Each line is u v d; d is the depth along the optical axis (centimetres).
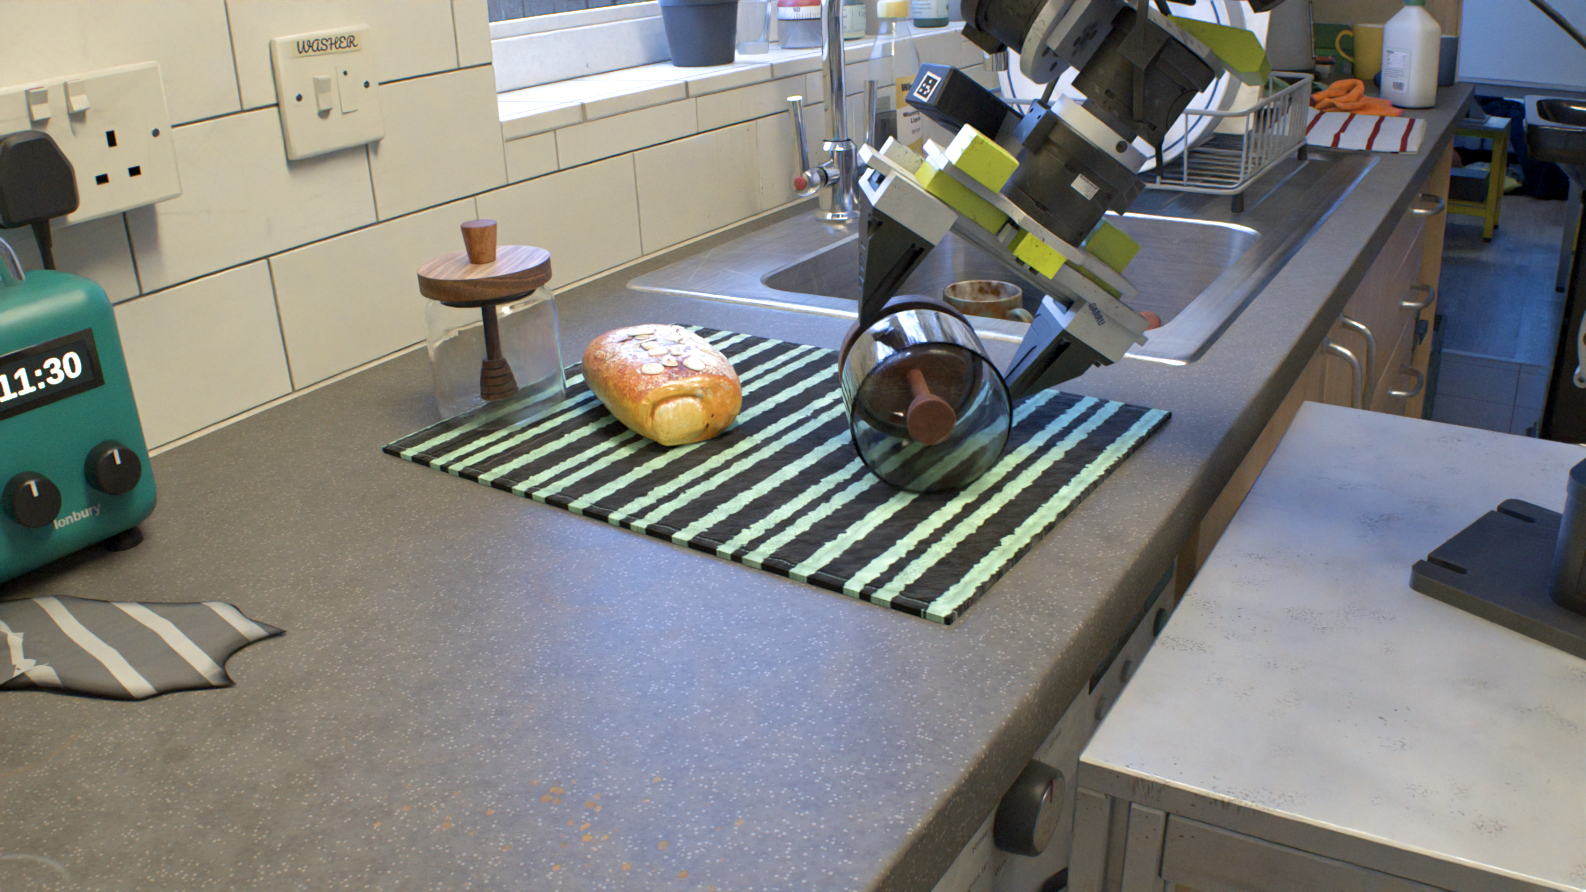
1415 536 65.7
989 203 65.6
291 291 86.2
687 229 123.7
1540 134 233.0
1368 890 45.1
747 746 47.5
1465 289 410.6
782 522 64.4
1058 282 68.7
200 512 70.1
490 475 72.0
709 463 72.0
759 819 43.5
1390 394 185.8
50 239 65.5
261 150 81.9
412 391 87.6
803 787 45.0
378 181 91.0
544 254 78.6
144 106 70.3
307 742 48.7
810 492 67.6
